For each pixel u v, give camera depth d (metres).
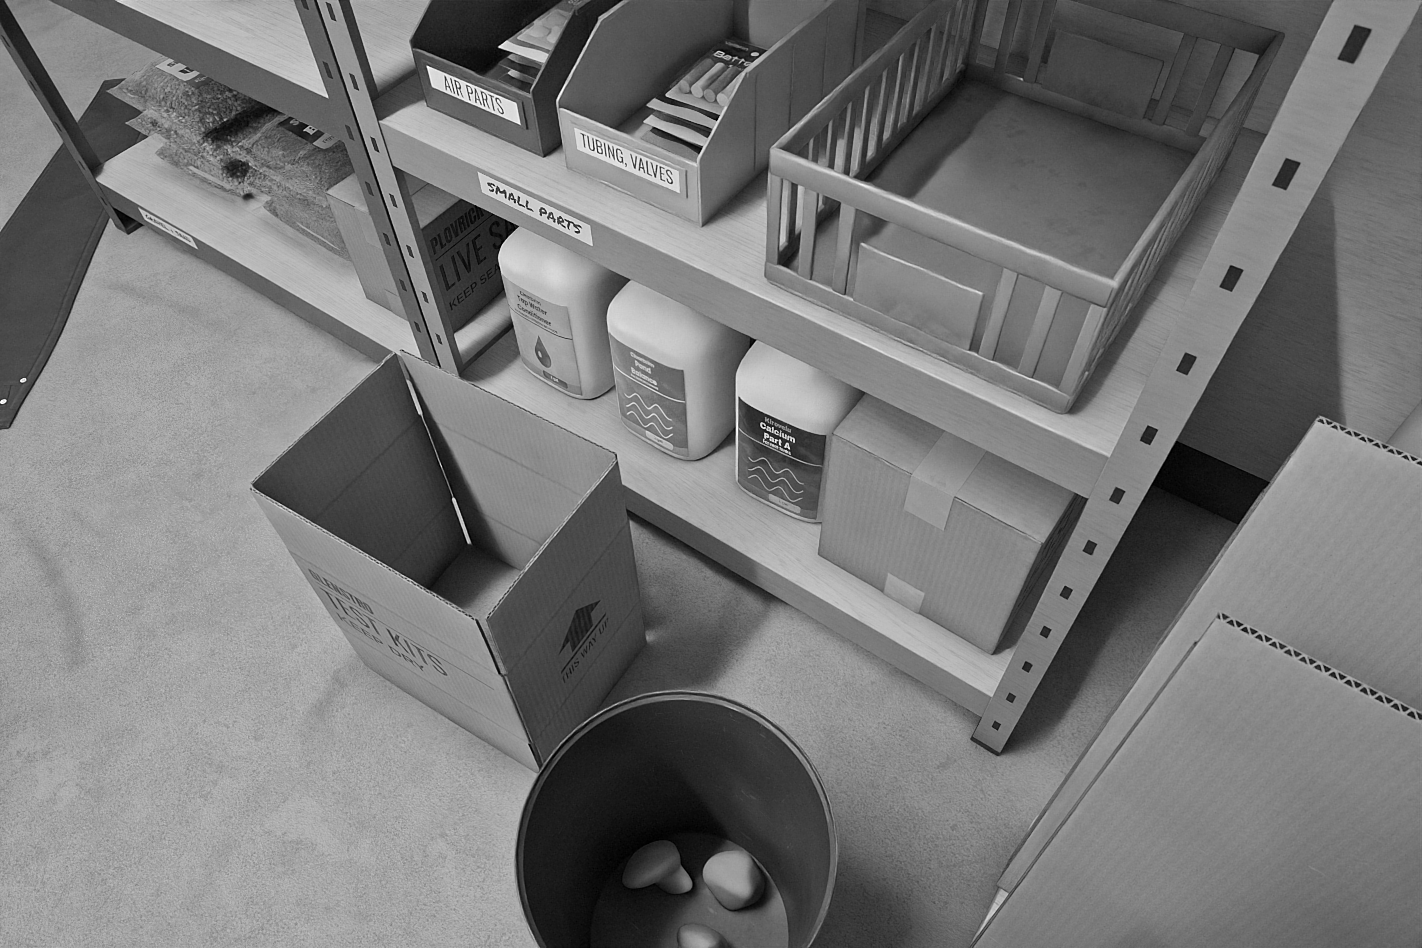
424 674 1.138
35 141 2.027
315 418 1.554
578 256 1.241
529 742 1.103
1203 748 0.604
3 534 1.431
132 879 1.133
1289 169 0.546
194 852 1.150
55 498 1.468
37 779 1.207
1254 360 1.211
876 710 1.239
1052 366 0.823
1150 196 0.956
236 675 1.287
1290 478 0.603
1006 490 0.999
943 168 0.989
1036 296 0.874
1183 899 0.702
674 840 1.143
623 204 0.973
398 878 1.128
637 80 1.038
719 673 1.274
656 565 1.376
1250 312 1.172
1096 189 0.964
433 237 1.361
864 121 0.917
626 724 0.924
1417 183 0.976
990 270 0.896
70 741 1.236
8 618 1.346
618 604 1.159
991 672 1.138
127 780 1.204
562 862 0.958
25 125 2.063
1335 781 0.558
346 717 1.248
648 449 1.348
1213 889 0.676
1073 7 1.057
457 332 1.493
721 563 1.298
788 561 1.234
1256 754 0.581
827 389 1.101
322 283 1.567
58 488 1.480
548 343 1.335
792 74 0.957
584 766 0.927
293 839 1.157
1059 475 0.817
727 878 1.063
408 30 1.182
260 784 1.198
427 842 1.152
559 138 1.028
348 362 1.626
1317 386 1.185
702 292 0.935
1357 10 0.479
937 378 0.826
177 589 1.368
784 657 1.286
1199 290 0.628
